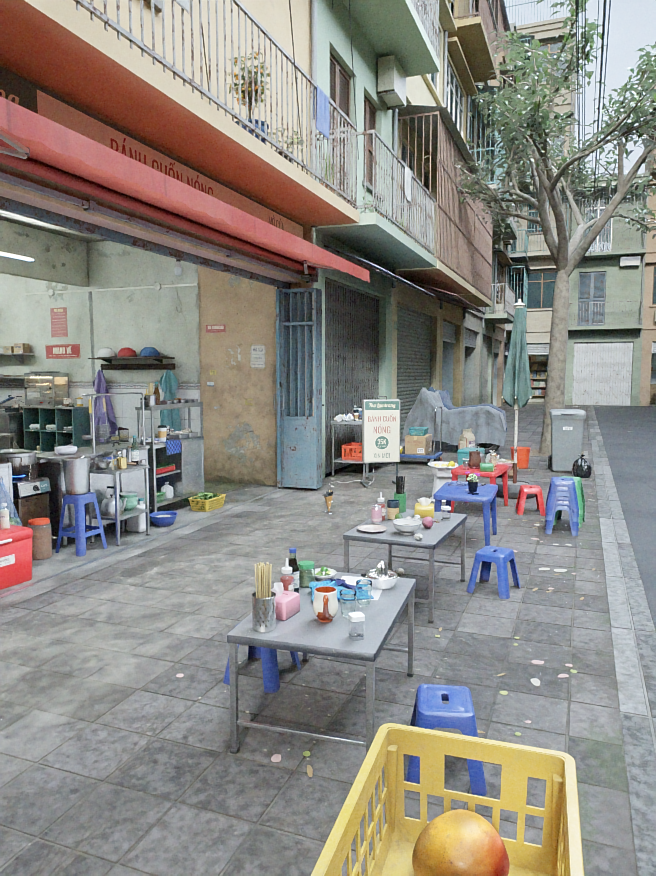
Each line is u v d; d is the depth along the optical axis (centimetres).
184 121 476.3
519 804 109.1
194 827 207.0
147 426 899.3
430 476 904.4
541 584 443.9
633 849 197.0
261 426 835.9
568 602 409.0
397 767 115.4
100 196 452.2
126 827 207.0
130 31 401.5
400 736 115.0
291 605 259.4
